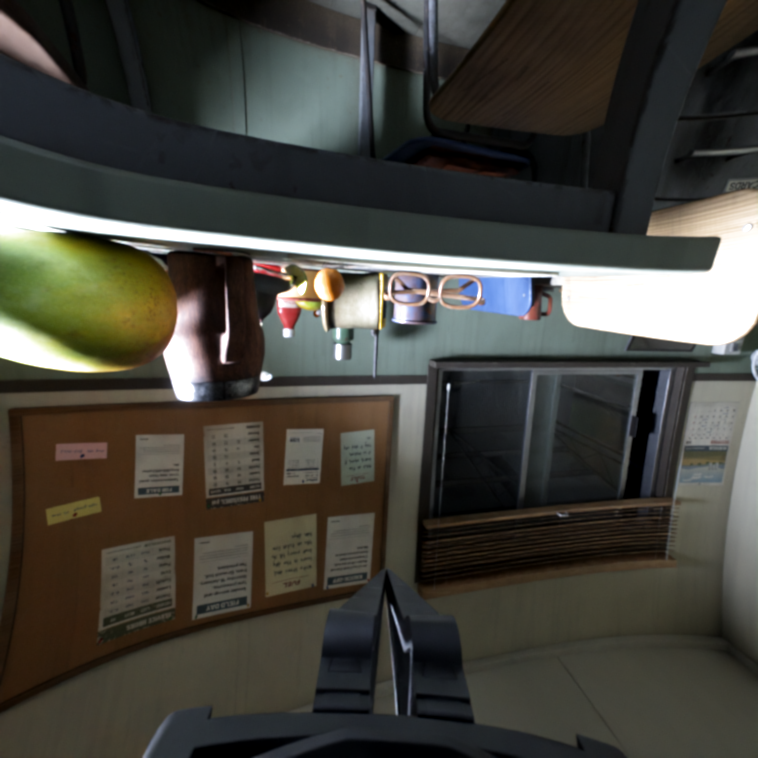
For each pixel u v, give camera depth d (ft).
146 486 4.817
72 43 3.643
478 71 2.235
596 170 1.385
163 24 4.201
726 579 8.051
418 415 5.760
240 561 5.316
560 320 6.177
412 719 0.452
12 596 4.674
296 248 1.036
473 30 4.708
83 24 4.084
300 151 1.010
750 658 8.024
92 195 0.806
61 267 1.136
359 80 4.753
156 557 5.000
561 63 2.178
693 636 8.092
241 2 4.302
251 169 0.986
